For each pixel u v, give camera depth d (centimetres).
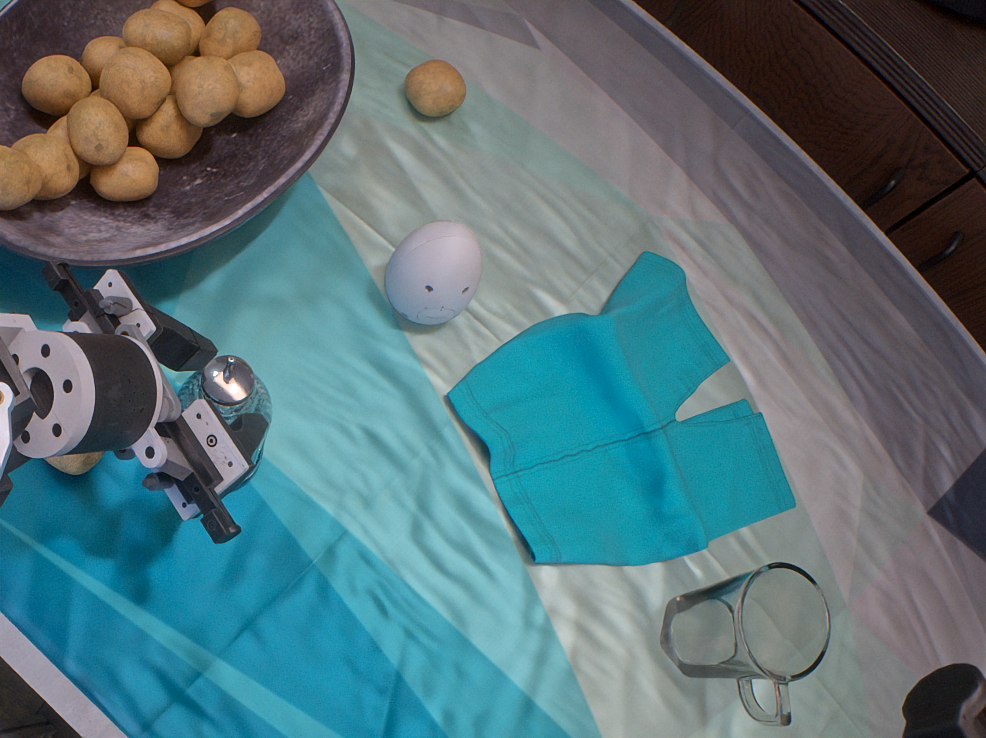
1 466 27.5
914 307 59.4
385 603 56.6
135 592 56.5
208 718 55.8
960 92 52.4
